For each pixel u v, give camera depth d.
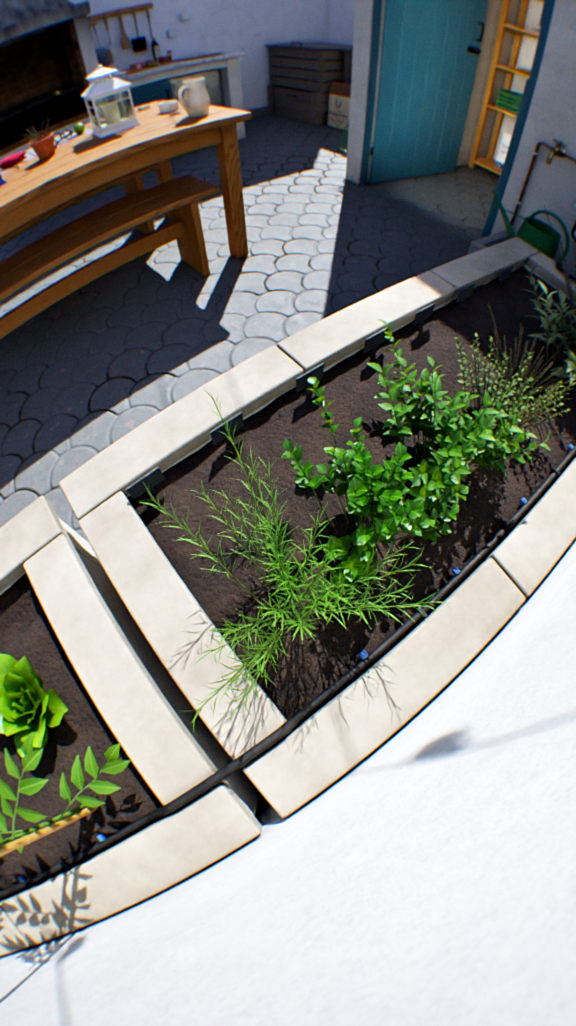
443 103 1.722
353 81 1.528
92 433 1.431
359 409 0.869
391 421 0.728
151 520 0.793
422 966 0.124
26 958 0.377
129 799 0.598
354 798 0.461
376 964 0.145
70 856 0.545
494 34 1.282
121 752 0.630
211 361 1.535
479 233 1.944
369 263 1.776
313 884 0.296
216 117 1.123
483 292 1.039
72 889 0.483
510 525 0.743
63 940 0.430
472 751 0.346
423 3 0.975
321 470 0.683
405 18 1.070
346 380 0.909
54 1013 0.183
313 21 2.169
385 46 1.239
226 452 0.837
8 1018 0.171
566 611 0.459
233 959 0.221
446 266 1.020
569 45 0.607
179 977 0.217
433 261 1.794
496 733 0.340
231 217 1.592
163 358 1.556
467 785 0.292
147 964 0.262
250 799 0.667
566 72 0.732
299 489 0.808
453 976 0.105
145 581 0.697
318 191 2.132
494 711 0.392
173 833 0.534
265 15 1.968
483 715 0.407
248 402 0.833
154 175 2.398
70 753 0.628
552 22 0.558
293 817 0.547
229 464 0.826
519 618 0.629
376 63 1.353
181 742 0.594
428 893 0.187
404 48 1.270
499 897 0.141
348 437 0.848
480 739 0.357
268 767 0.576
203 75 2.030
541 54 0.738
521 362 0.848
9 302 1.836
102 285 1.800
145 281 1.782
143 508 0.805
